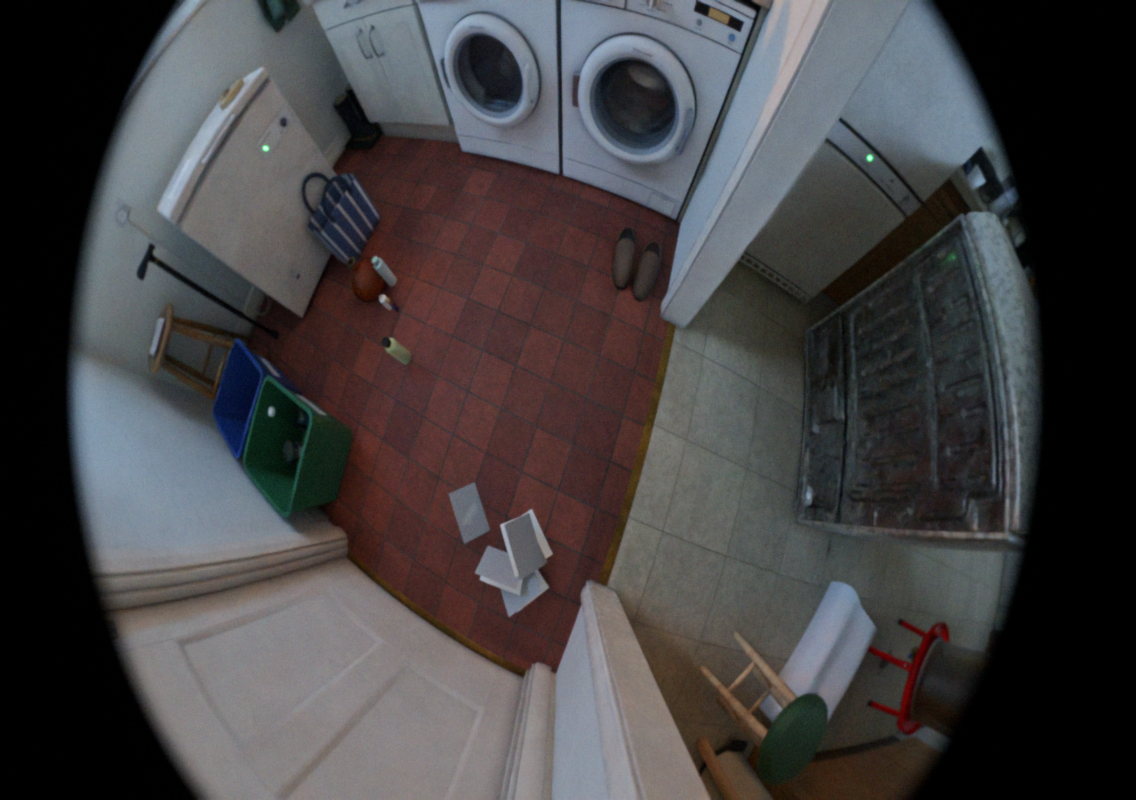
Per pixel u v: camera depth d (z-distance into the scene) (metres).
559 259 1.220
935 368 0.408
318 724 0.347
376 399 1.123
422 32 0.811
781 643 0.858
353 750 0.354
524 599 0.897
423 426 1.095
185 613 0.267
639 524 1.001
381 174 1.397
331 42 0.832
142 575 0.188
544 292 1.191
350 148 1.477
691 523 0.992
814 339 1.028
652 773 0.235
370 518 1.025
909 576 0.820
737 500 0.999
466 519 0.980
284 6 0.578
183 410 0.717
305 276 1.136
